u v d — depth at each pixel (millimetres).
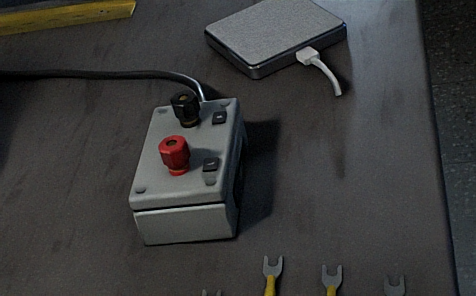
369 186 591
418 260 530
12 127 740
